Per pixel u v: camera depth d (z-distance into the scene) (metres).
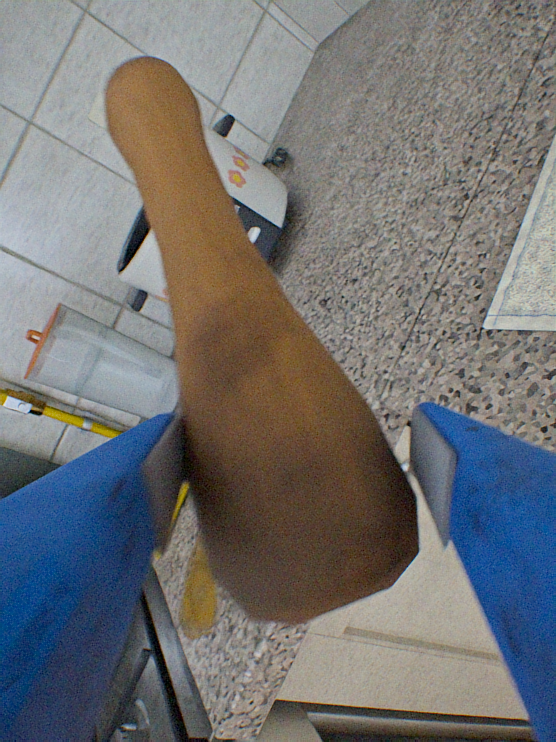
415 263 0.399
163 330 0.910
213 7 0.836
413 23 0.592
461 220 0.374
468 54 0.457
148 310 0.892
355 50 0.731
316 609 0.082
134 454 0.082
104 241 0.838
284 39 0.898
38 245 0.797
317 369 0.097
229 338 0.100
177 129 0.142
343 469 0.083
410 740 0.524
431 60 0.514
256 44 0.879
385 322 0.401
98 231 0.831
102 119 0.795
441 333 0.342
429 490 0.089
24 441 0.846
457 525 0.077
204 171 0.135
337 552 0.079
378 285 0.431
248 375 0.094
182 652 0.487
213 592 0.457
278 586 0.080
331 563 0.078
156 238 0.133
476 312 0.322
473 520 0.070
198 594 0.479
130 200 0.842
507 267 0.310
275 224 0.614
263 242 0.609
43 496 0.068
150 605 0.609
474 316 0.323
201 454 0.092
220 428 0.090
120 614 0.066
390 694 0.503
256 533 0.080
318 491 0.081
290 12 0.881
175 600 0.515
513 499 0.062
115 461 0.079
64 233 0.810
